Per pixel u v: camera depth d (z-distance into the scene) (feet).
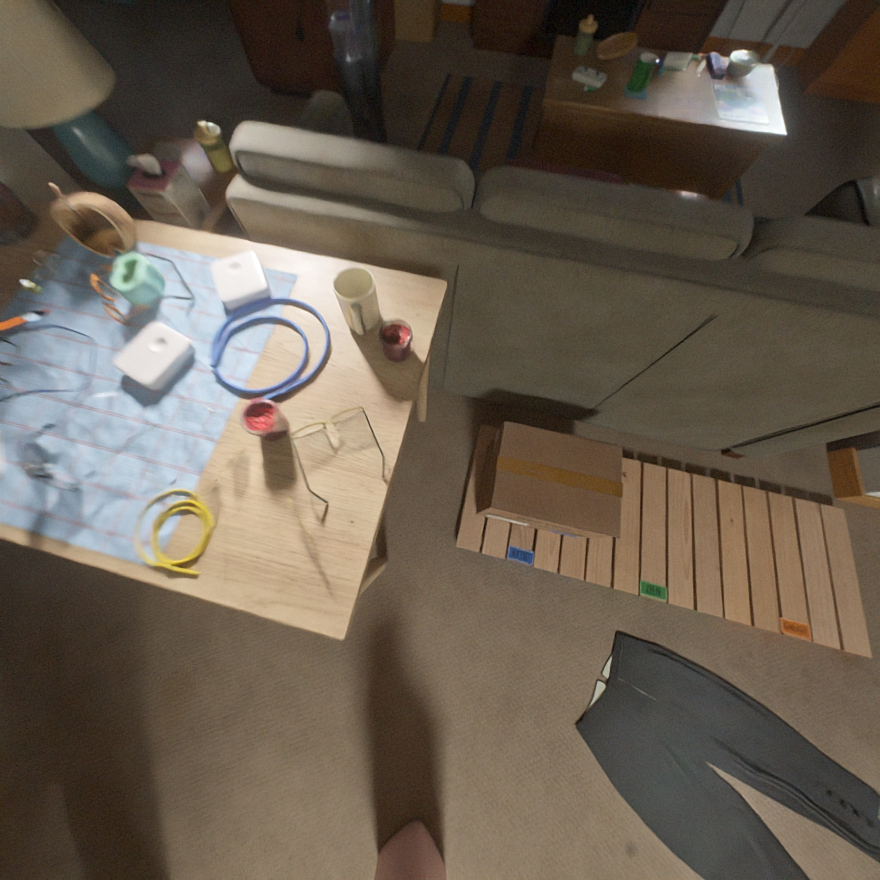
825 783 3.211
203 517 1.701
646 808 3.142
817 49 7.056
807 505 4.024
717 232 1.974
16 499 1.737
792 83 7.340
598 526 3.055
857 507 4.139
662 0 6.434
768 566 3.785
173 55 7.695
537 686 3.491
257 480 1.777
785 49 7.394
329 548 1.659
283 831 3.098
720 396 3.024
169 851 3.050
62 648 3.604
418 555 3.937
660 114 4.465
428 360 2.900
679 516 3.977
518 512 3.098
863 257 1.904
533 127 6.755
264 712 3.411
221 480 1.777
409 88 7.252
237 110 6.966
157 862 3.025
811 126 6.807
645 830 3.105
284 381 1.954
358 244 2.411
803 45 7.309
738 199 6.029
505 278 2.363
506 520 3.783
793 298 2.027
